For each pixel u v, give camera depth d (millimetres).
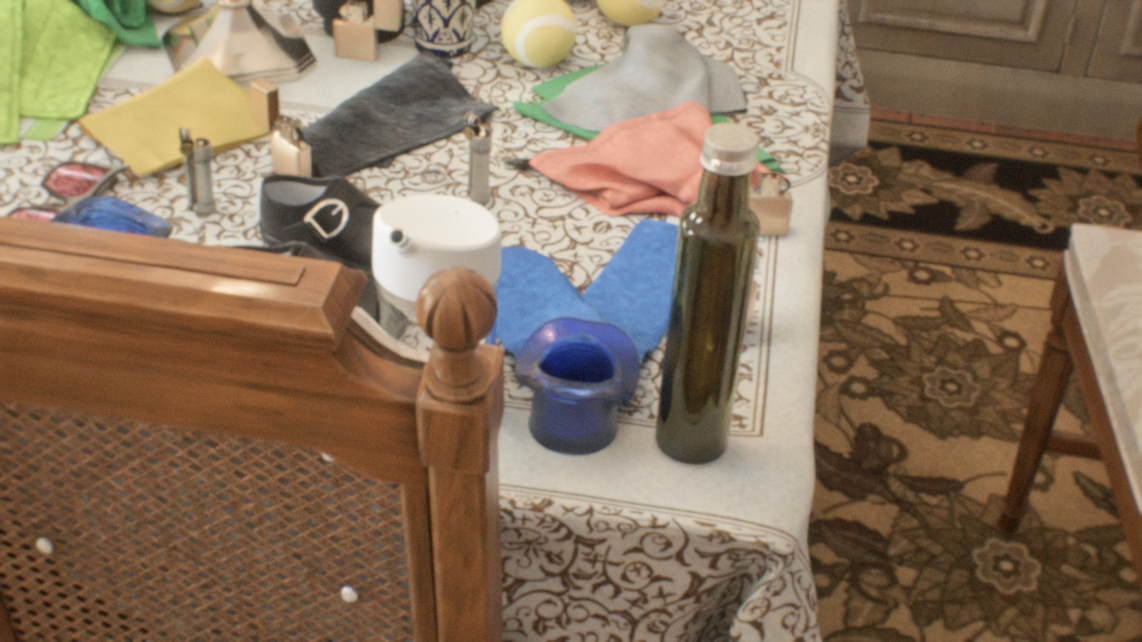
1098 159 2924
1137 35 2895
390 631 1048
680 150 1381
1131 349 1699
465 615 986
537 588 1109
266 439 897
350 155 1377
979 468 2259
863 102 1951
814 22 1628
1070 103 2973
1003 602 2063
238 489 955
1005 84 2978
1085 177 2873
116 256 811
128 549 1027
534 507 1070
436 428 845
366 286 1199
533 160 1381
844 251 2652
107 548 1074
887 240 2684
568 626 1119
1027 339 2496
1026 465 2084
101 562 1044
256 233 1292
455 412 832
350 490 977
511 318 1213
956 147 2927
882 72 2998
